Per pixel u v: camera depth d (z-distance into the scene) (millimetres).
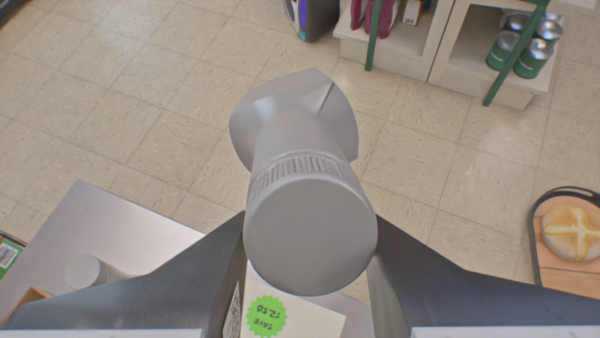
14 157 1725
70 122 1794
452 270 89
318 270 102
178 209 1576
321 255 101
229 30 2000
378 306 100
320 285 103
